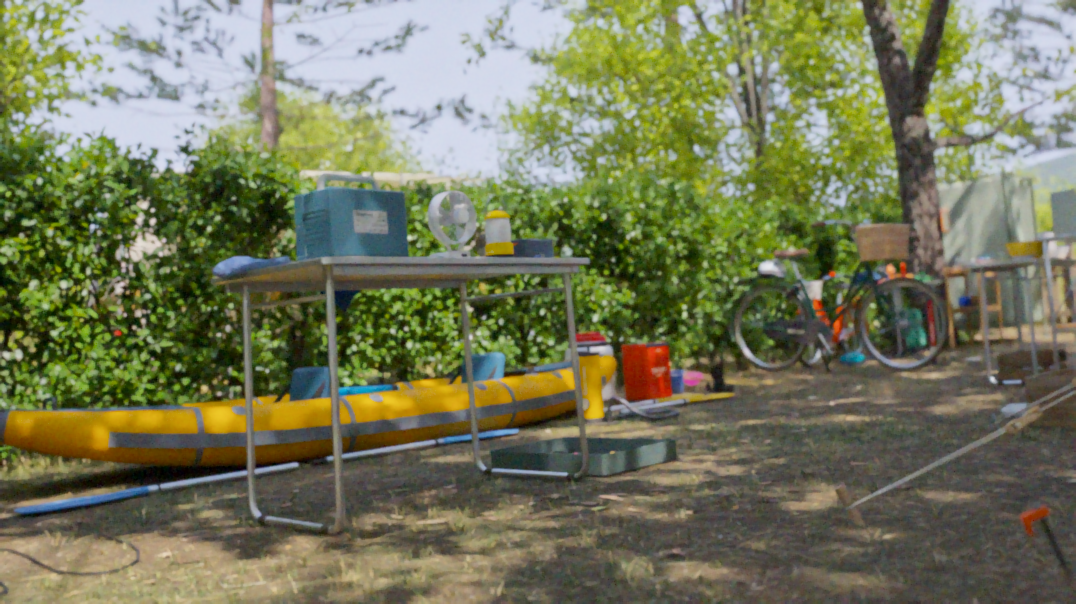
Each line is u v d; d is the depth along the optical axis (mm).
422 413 4510
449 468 3686
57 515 3157
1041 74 21658
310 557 2281
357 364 5839
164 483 3850
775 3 12224
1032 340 5322
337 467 2495
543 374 5322
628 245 7918
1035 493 2373
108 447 3708
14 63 6746
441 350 6521
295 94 22397
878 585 1696
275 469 3873
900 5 13603
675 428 4525
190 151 5552
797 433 4000
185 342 5196
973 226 10844
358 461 4158
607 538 2262
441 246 6368
